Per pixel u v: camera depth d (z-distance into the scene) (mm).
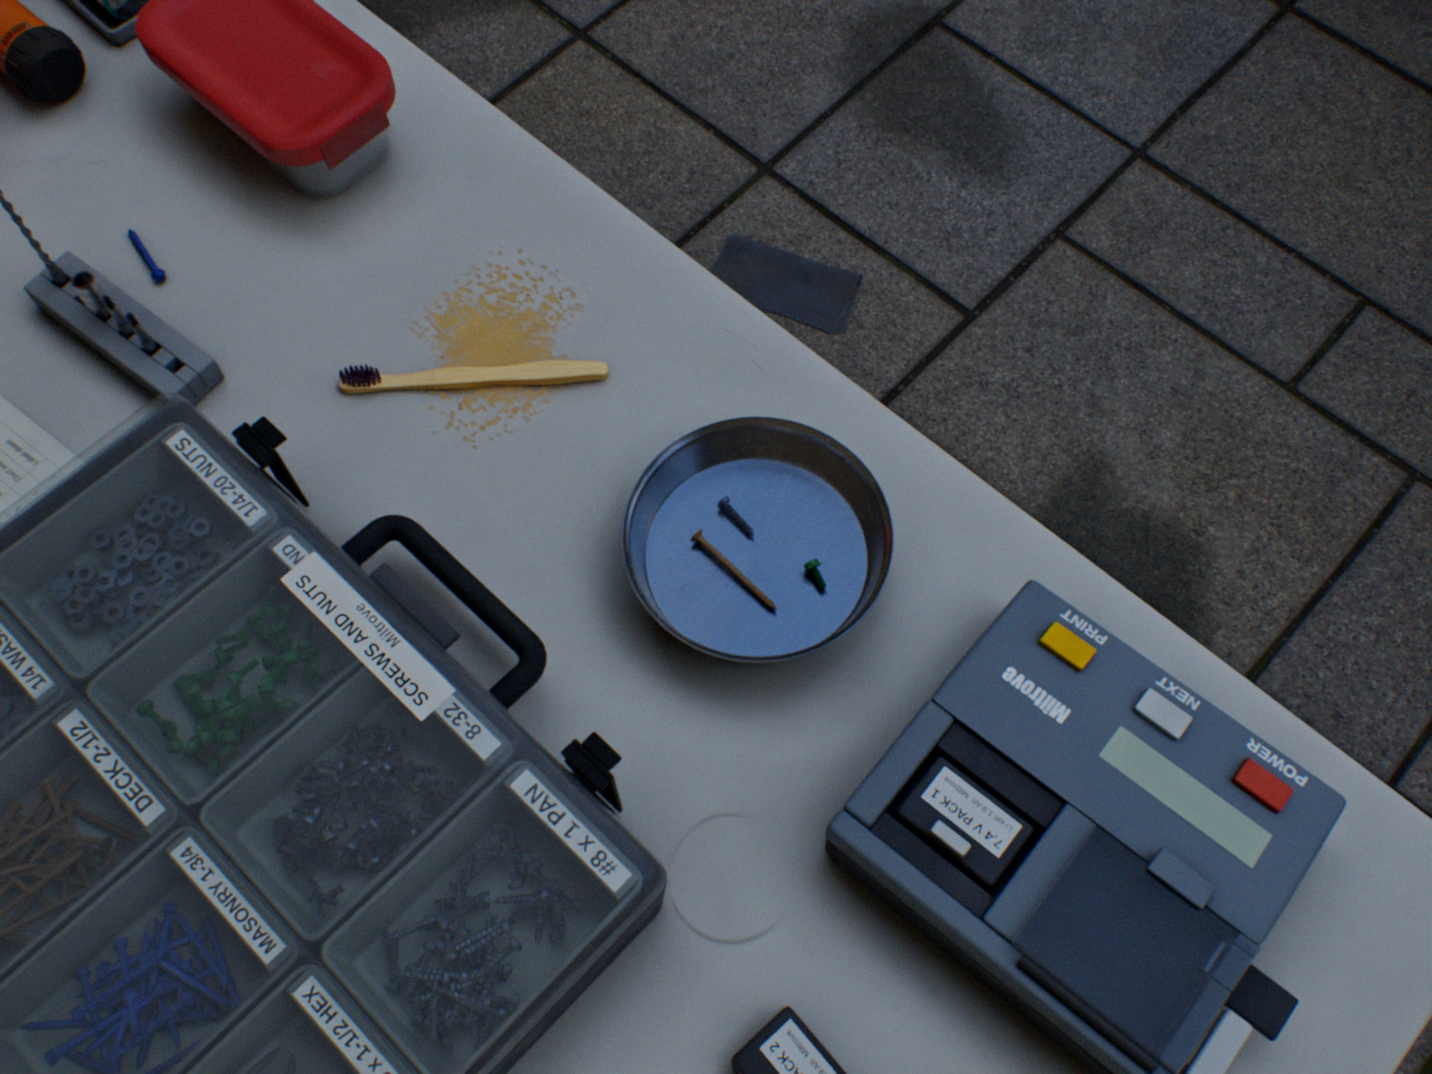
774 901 722
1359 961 710
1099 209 1843
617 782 749
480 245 906
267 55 892
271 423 764
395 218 915
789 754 756
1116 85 1937
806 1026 680
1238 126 1904
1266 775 700
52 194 923
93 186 926
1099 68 1950
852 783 749
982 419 1703
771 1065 670
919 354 1744
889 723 764
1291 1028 696
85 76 968
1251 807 693
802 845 735
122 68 971
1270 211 1841
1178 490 1660
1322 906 722
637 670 777
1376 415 1706
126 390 857
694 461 811
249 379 861
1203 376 1730
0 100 958
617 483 829
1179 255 1811
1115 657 733
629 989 703
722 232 1827
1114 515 1646
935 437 1692
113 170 932
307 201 921
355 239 908
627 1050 691
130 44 981
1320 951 712
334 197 922
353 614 714
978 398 1716
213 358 842
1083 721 710
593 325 879
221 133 946
